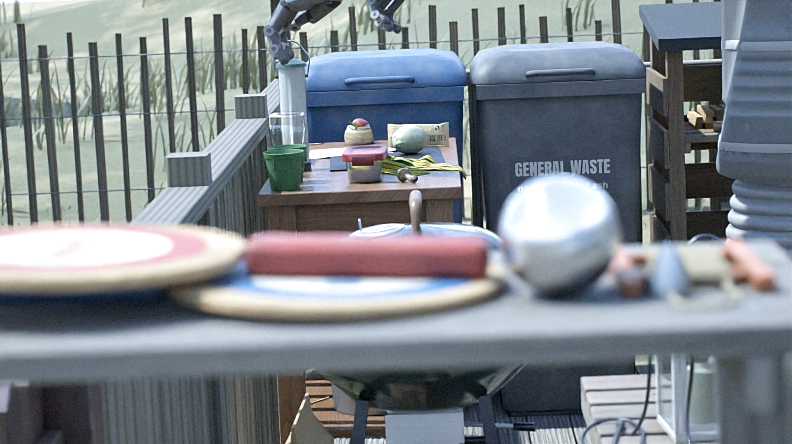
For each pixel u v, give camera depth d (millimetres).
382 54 5671
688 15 5808
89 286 1116
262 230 4906
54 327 1145
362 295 1139
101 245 1223
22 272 1130
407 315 1119
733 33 4304
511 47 5733
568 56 5496
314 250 1187
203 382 3615
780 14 4205
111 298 1196
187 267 1146
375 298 1131
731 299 1140
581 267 1136
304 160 4483
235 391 4134
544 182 1153
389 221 4370
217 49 8993
